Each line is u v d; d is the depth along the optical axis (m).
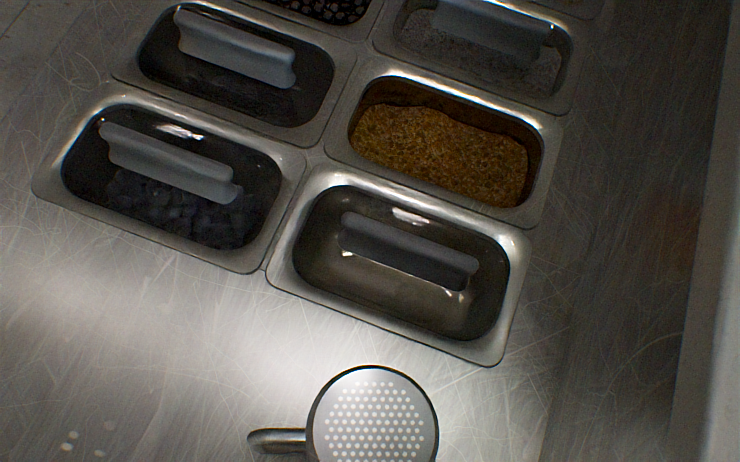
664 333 0.316
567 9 0.591
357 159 0.505
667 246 0.350
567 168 0.525
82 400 0.415
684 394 0.251
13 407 0.409
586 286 0.465
